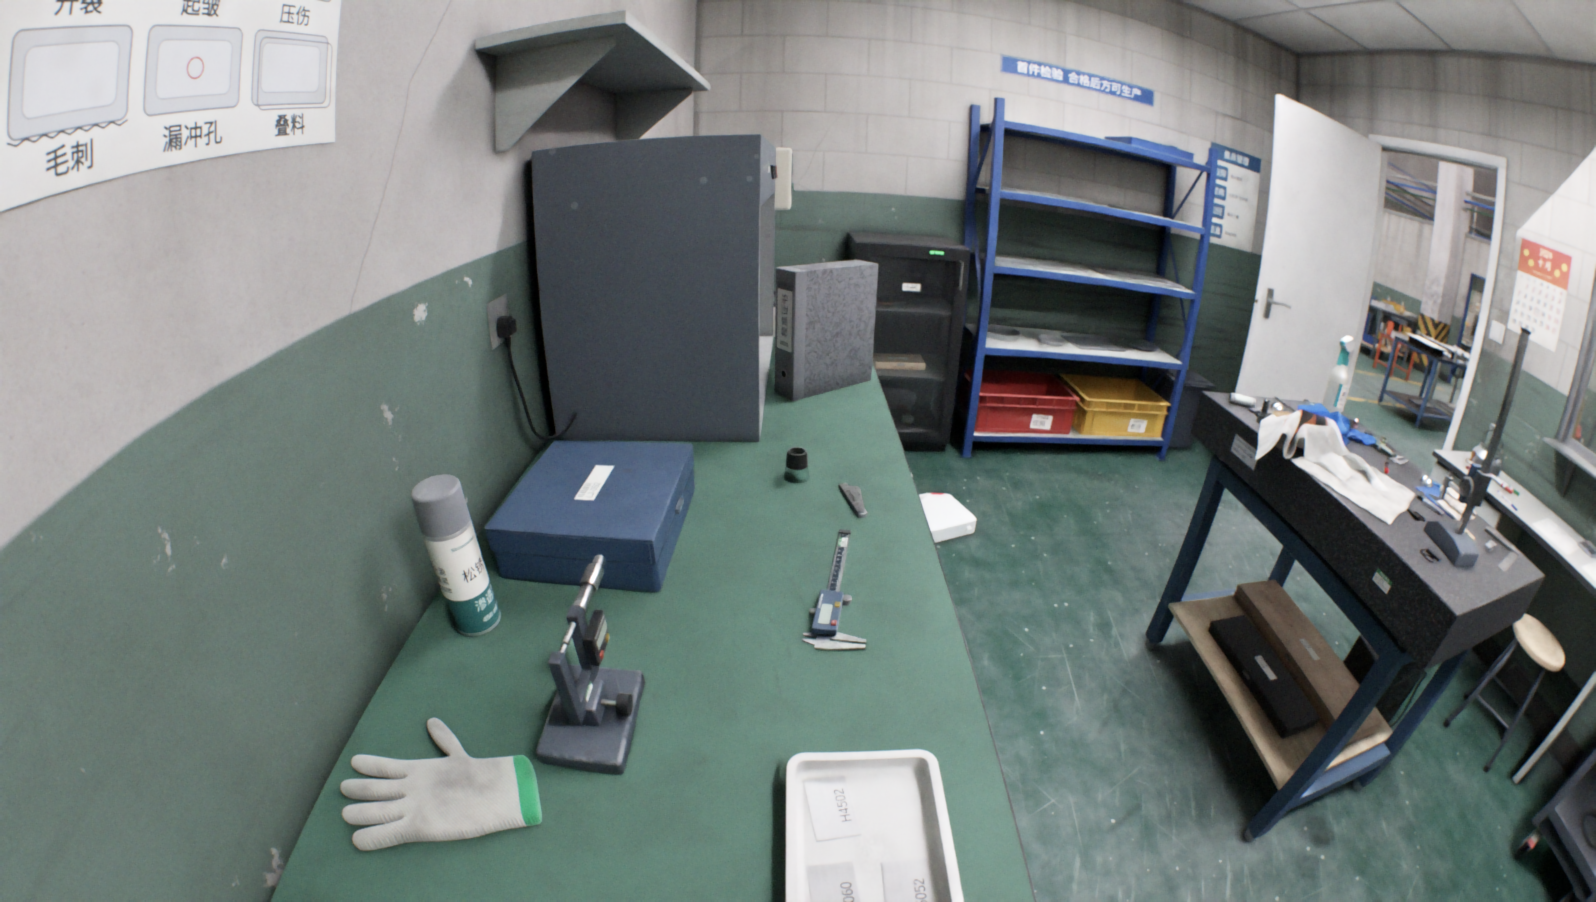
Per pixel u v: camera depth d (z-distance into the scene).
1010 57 2.410
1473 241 4.963
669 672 0.642
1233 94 2.381
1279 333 2.304
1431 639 0.598
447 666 0.606
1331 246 2.070
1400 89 1.493
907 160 2.676
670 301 1.043
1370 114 1.777
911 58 2.434
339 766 0.442
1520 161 0.895
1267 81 2.307
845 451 1.146
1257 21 1.992
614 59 0.935
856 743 0.564
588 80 1.132
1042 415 2.866
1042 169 2.678
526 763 0.485
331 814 0.387
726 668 0.654
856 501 0.973
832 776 0.520
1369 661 1.162
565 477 0.856
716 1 2.280
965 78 2.475
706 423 1.152
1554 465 0.968
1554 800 0.439
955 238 2.855
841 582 0.800
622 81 1.204
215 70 0.237
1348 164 1.859
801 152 2.656
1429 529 0.756
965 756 0.544
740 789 0.509
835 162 2.681
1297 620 1.409
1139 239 2.825
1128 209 2.428
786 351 1.328
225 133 0.278
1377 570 0.769
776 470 1.073
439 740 0.489
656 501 0.807
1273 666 1.270
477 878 0.378
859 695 0.623
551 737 0.518
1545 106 0.636
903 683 0.639
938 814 0.460
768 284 1.715
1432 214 7.813
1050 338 2.864
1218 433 1.357
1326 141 1.830
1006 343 2.750
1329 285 2.163
